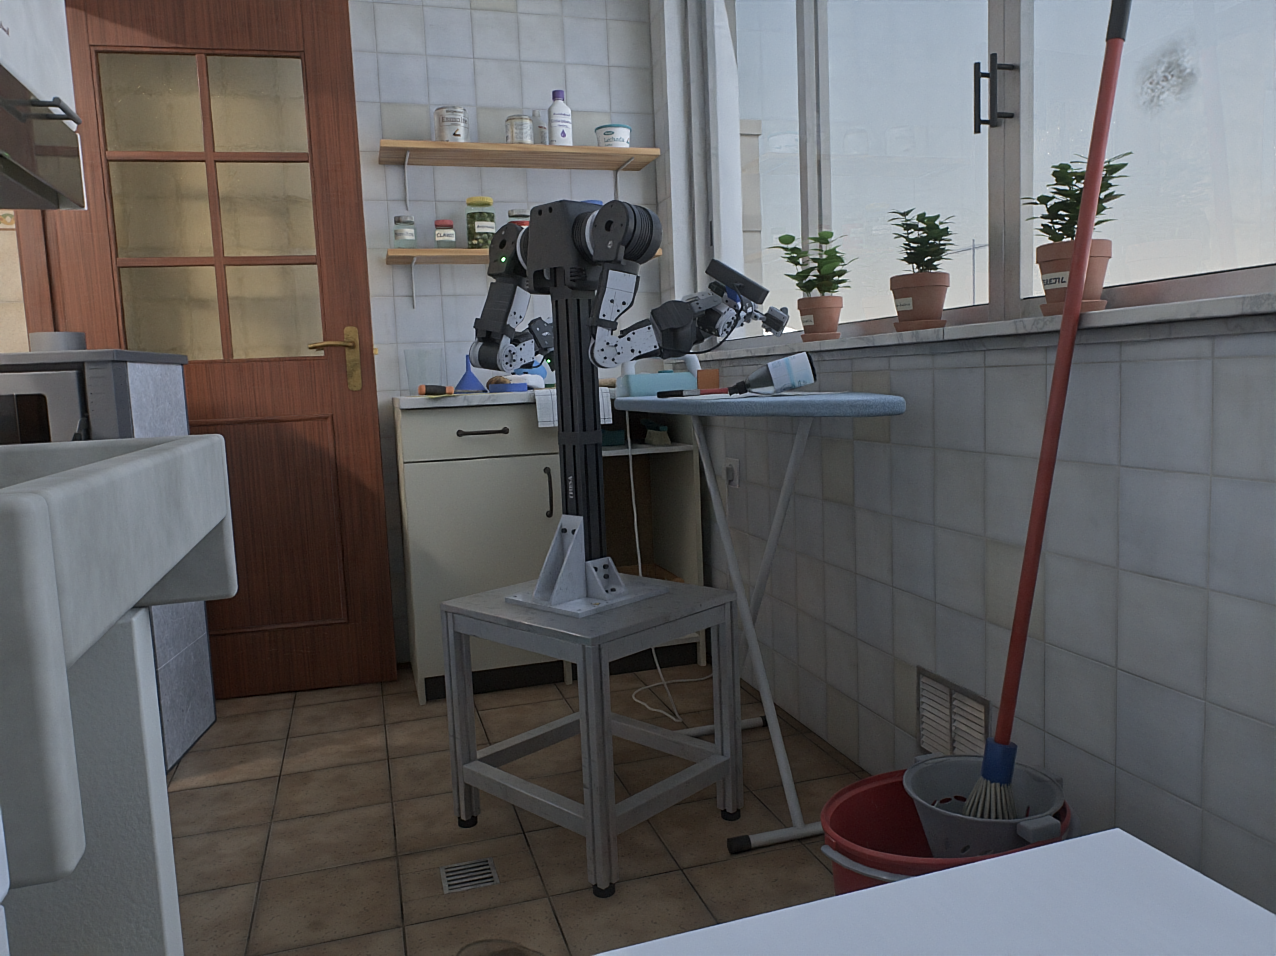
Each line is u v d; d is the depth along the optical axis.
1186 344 1.215
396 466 3.028
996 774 1.350
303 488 2.768
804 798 1.982
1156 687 1.302
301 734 2.477
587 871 1.724
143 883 1.074
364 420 2.786
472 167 3.013
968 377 1.651
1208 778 1.231
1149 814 1.331
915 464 1.828
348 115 2.695
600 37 3.096
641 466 3.266
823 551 2.224
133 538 0.653
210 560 1.115
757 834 1.786
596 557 1.842
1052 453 1.326
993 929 0.514
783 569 2.444
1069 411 1.423
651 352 1.682
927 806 1.311
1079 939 0.502
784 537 2.424
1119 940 0.500
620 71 3.126
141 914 1.077
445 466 2.606
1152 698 1.310
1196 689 1.239
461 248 3.026
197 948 1.535
